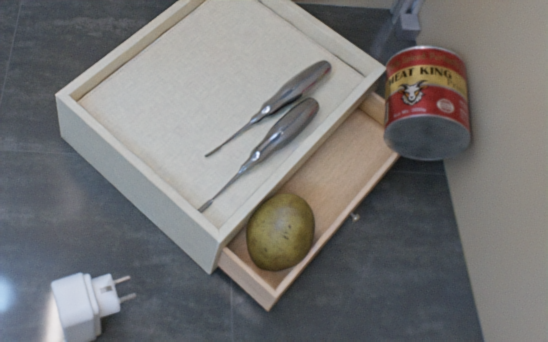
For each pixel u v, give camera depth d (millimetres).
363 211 845
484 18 807
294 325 759
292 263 729
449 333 766
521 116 715
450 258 818
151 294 767
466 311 782
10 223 804
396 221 841
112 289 685
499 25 772
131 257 790
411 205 855
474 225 801
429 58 801
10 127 878
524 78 714
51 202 823
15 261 778
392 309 777
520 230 704
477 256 790
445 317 776
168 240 806
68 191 833
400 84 800
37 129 879
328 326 761
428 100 767
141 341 737
